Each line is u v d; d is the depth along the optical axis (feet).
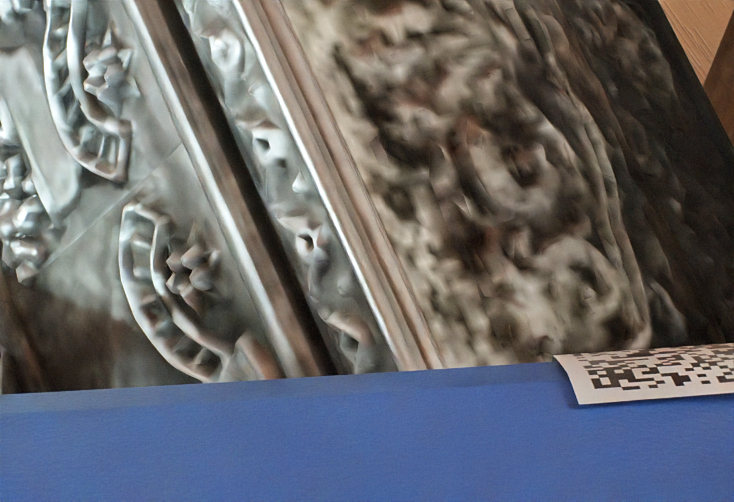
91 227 0.417
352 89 0.390
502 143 0.400
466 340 0.376
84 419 0.260
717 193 0.482
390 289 0.367
